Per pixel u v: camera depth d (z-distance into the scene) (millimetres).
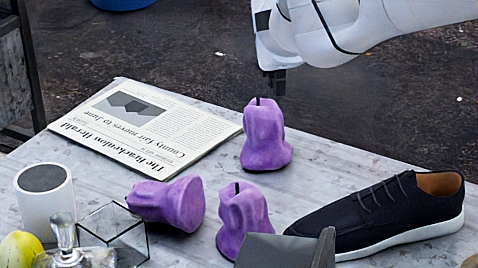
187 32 4053
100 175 1925
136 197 1764
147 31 4078
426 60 3775
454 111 3489
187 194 1732
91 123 2056
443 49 3834
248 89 3679
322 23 1072
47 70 3870
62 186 1729
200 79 3754
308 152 1948
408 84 3647
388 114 3497
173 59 3885
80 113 2088
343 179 1873
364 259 1691
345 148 1952
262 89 3674
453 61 3759
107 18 4189
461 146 3320
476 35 3906
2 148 3459
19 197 1735
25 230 1783
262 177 1891
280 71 1350
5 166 1966
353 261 1688
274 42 1227
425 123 3440
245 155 1912
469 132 3382
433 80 3659
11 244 1621
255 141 1881
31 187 1731
